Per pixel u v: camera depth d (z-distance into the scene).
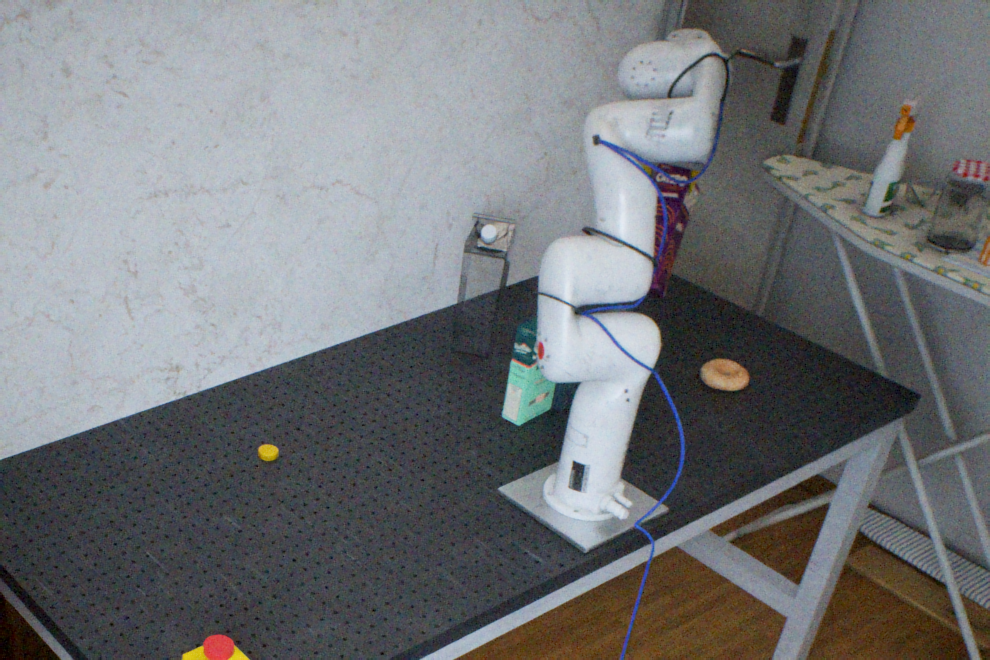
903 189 2.770
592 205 2.728
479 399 2.359
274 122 2.134
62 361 2.139
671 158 1.877
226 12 1.973
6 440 2.157
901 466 2.831
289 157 2.191
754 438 2.287
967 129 2.803
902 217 2.659
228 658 1.714
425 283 2.553
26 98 1.857
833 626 3.026
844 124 3.022
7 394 2.109
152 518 2.059
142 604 1.900
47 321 2.080
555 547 2.032
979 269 2.479
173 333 2.246
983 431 2.750
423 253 2.505
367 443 2.239
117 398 2.249
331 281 2.401
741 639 2.982
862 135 2.996
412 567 1.983
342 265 2.396
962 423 3.034
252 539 2.025
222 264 2.228
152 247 2.124
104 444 2.214
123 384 2.240
